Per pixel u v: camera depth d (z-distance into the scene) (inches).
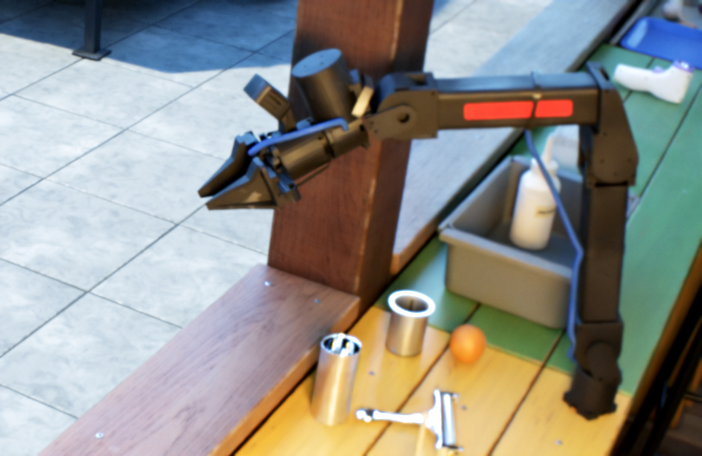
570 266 75.83
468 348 65.56
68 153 175.71
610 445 60.88
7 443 120.21
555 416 62.77
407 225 76.00
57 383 128.98
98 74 201.26
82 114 187.39
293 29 223.87
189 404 59.77
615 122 54.70
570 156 83.34
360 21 62.67
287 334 65.22
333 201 67.52
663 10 126.12
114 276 147.58
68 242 154.16
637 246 78.88
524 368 66.51
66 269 148.63
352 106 57.37
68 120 185.40
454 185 81.01
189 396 60.32
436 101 56.22
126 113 188.28
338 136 57.79
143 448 56.80
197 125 185.40
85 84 197.44
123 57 207.96
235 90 197.50
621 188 56.76
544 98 55.43
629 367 66.75
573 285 59.36
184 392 60.59
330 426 61.79
